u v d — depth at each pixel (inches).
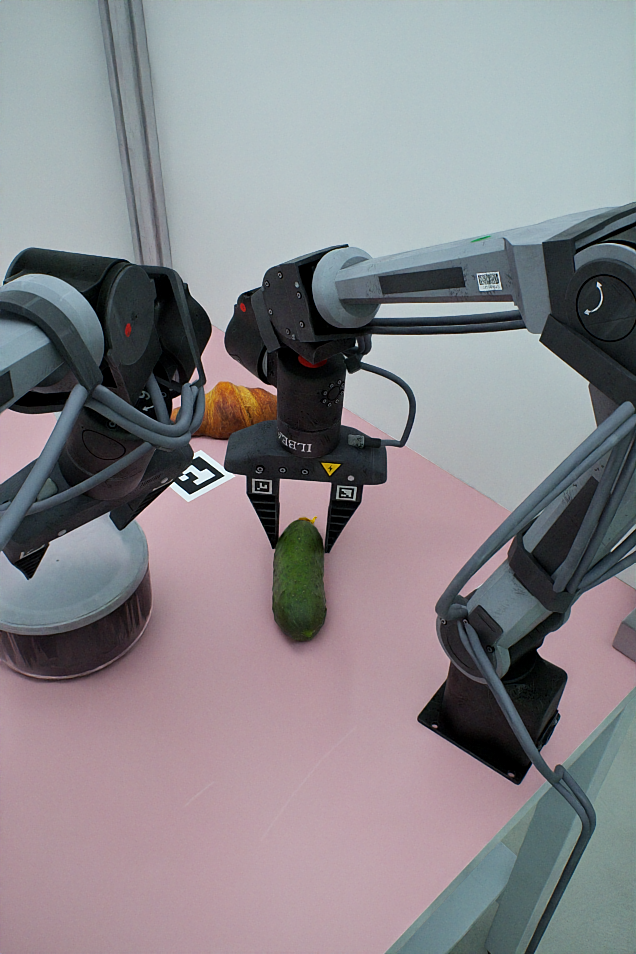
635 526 29.24
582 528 16.64
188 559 31.36
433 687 26.90
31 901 21.36
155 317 17.73
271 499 28.95
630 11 21.79
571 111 24.28
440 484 35.22
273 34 32.36
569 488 17.71
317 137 33.00
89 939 20.66
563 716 26.11
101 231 44.09
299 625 27.21
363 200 32.56
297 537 29.79
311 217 35.44
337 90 31.06
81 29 38.14
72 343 13.72
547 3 23.41
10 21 35.88
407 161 29.95
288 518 33.32
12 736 25.18
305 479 27.40
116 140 42.10
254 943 20.66
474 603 21.23
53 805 23.45
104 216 43.77
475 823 23.25
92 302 14.77
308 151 33.77
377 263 19.94
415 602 29.83
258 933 20.84
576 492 17.55
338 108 31.42
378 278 19.81
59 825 22.98
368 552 31.84
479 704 23.82
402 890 21.75
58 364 13.87
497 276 16.90
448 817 23.38
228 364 42.70
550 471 31.22
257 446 26.88
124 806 23.46
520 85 25.17
